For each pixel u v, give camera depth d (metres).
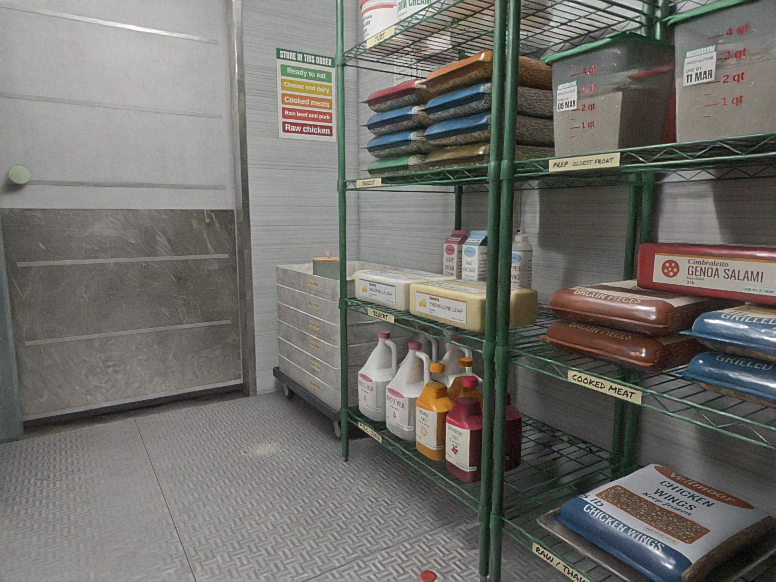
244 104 2.378
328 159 2.633
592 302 1.025
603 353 0.991
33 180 2.091
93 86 2.160
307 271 2.565
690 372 0.872
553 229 1.685
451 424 1.381
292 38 2.460
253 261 2.494
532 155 1.327
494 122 1.119
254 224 2.474
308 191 2.597
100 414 2.356
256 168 2.447
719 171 1.255
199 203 2.436
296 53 2.477
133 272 2.324
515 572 1.318
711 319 0.843
